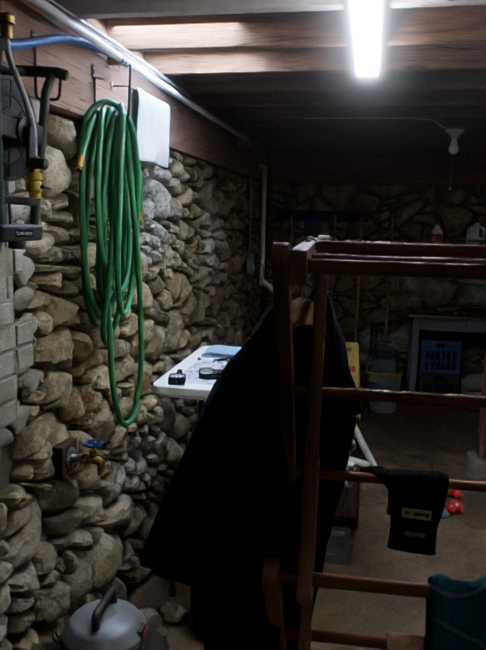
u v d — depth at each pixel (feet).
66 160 6.954
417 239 18.245
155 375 9.869
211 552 2.316
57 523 6.578
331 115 12.457
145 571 8.698
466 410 17.075
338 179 18.228
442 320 16.912
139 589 8.576
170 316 10.375
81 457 6.637
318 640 2.982
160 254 9.593
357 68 7.783
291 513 3.595
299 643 2.950
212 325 13.824
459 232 17.947
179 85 10.290
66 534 6.786
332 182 18.278
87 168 6.790
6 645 5.561
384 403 16.542
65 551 6.713
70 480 6.939
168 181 9.931
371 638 2.960
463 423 15.969
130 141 7.301
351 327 18.842
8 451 6.062
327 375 3.419
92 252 7.267
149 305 9.244
